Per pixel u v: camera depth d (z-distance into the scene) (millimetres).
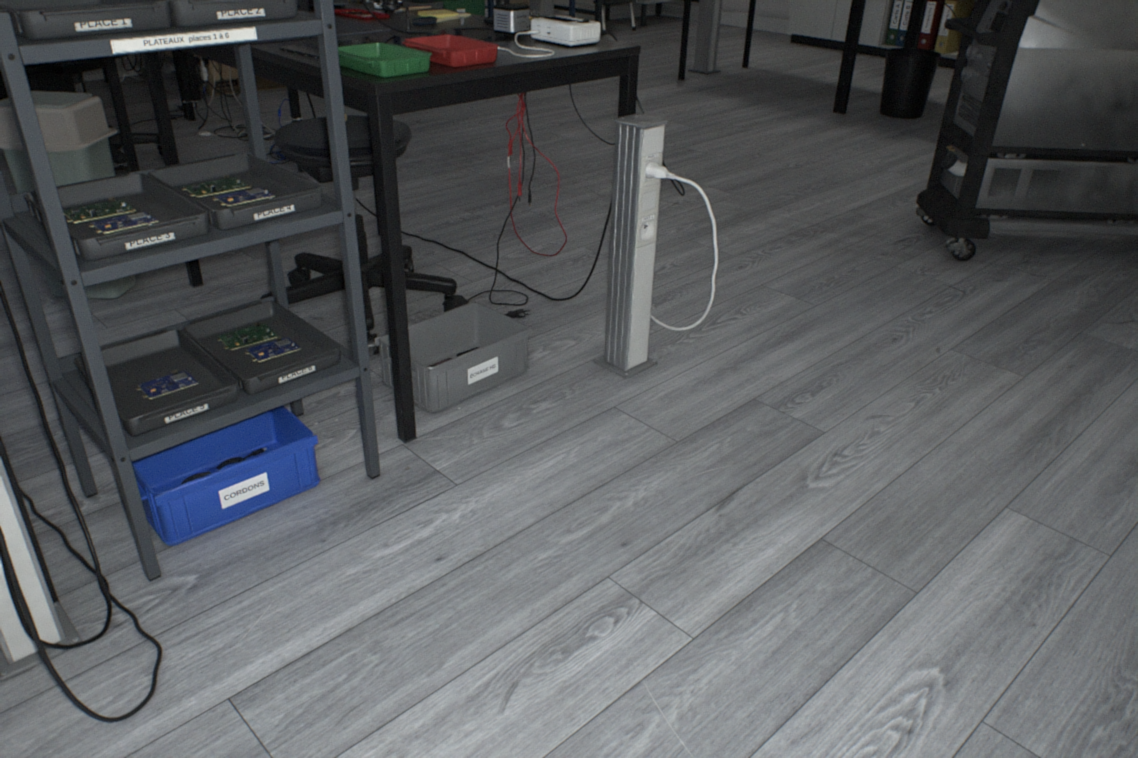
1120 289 2669
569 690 1311
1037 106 2608
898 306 2527
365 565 1538
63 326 2307
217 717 1256
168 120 2314
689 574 1535
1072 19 2503
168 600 1454
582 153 3851
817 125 4384
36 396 1407
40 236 1343
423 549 1577
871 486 1771
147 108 4395
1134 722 1283
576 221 3091
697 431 1933
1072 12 2498
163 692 1292
